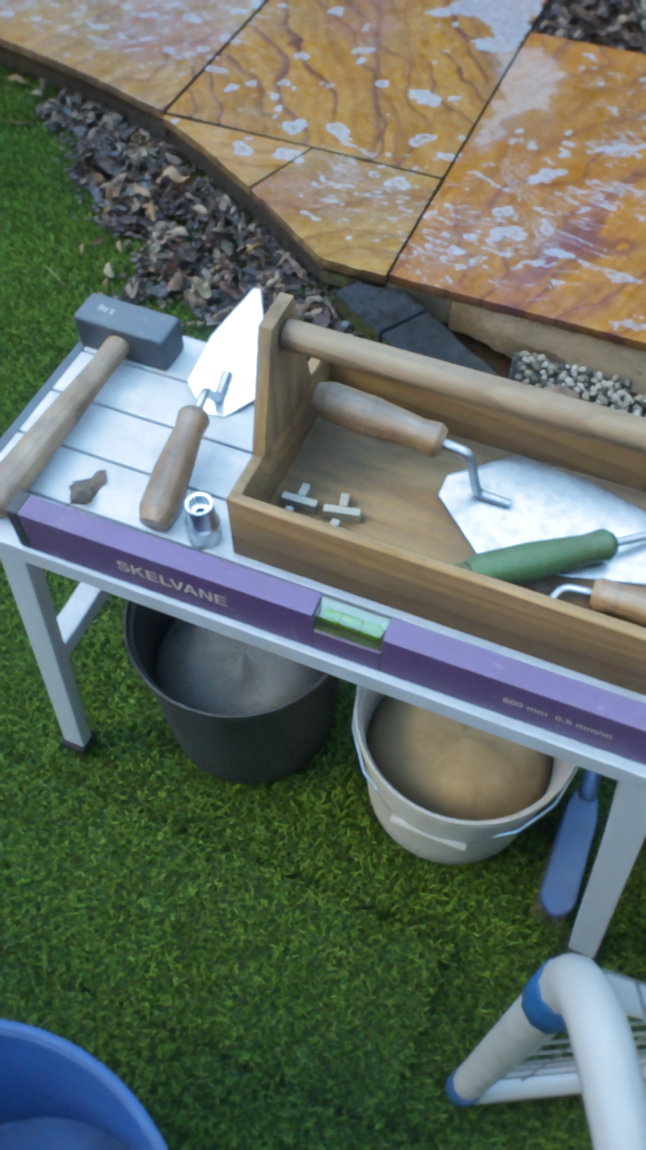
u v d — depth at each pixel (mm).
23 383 1619
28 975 1100
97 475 855
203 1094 1026
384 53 2068
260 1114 1019
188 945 1102
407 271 1655
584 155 1849
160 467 814
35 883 1149
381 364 694
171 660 1159
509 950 1104
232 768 1161
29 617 942
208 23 2142
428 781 1069
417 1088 1027
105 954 1107
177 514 835
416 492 832
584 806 1123
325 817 1188
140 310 925
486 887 1151
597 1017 494
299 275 1749
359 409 783
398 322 1621
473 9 2176
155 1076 1040
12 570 867
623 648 694
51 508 776
